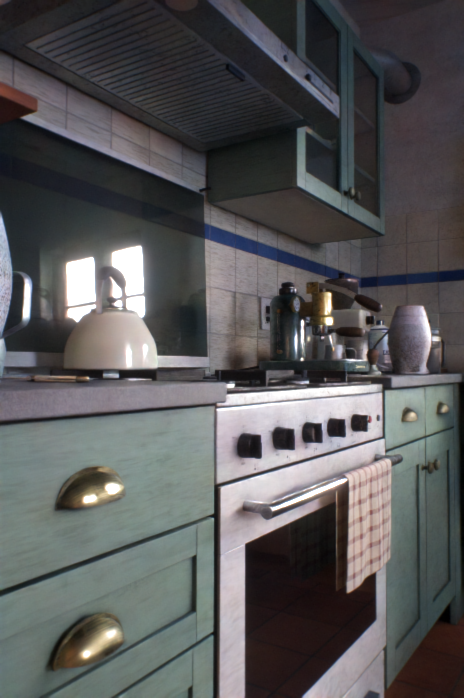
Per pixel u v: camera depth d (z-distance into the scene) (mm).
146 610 761
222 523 890
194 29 1194
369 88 2421
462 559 2233
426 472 1841
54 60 1318
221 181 1876
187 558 835
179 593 818
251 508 929
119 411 692
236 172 1846
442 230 2847
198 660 839
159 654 769
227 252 2015
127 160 1557
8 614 581
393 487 1571
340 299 2831
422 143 2914
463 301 2784
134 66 1341
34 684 615
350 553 1145
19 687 599
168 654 784
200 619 844
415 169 2928
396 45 3003
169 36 1214
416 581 1758
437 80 2885
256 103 1524
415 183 2926
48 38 1229
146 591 762
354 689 1312
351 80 2106
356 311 2104
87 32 1205
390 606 1533
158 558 771
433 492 1935
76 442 658
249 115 1595
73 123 1450
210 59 1306
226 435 914
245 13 1212
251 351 2135
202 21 1166
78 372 1195
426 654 1914
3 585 577
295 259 2441
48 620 631
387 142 3011
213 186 1892
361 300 1731
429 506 1862
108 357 1181
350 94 2095
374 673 1418
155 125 1669
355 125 2356
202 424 857
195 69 1351
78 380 820
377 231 2312
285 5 1771
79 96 1468
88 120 1492
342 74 2036
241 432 951
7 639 589
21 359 1245
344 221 2148
